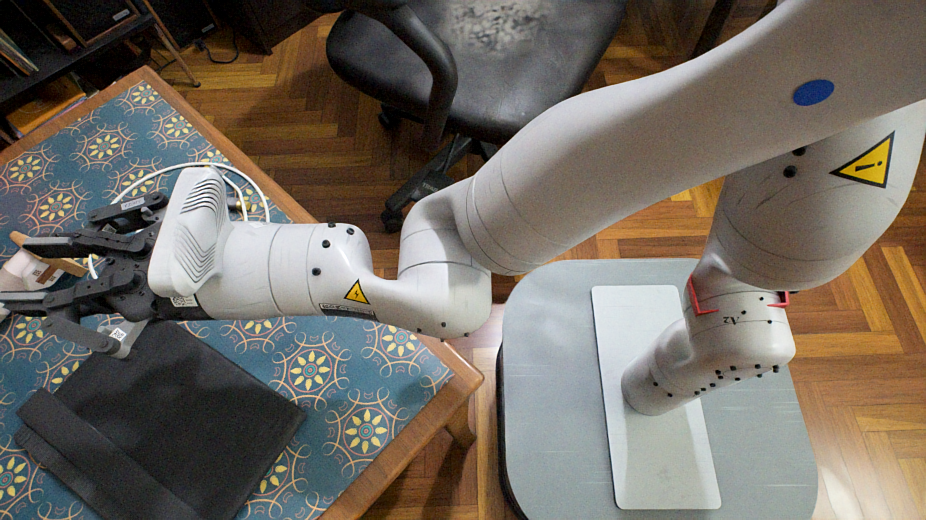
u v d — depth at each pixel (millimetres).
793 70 138
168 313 333
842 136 224
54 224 592
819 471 961
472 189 266
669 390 589
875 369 1047
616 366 753
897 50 128
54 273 540
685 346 547
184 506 432
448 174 1307
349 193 1288
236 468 448
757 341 428
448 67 639
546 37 831
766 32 136
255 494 452
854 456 971
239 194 586
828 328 1090
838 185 236
